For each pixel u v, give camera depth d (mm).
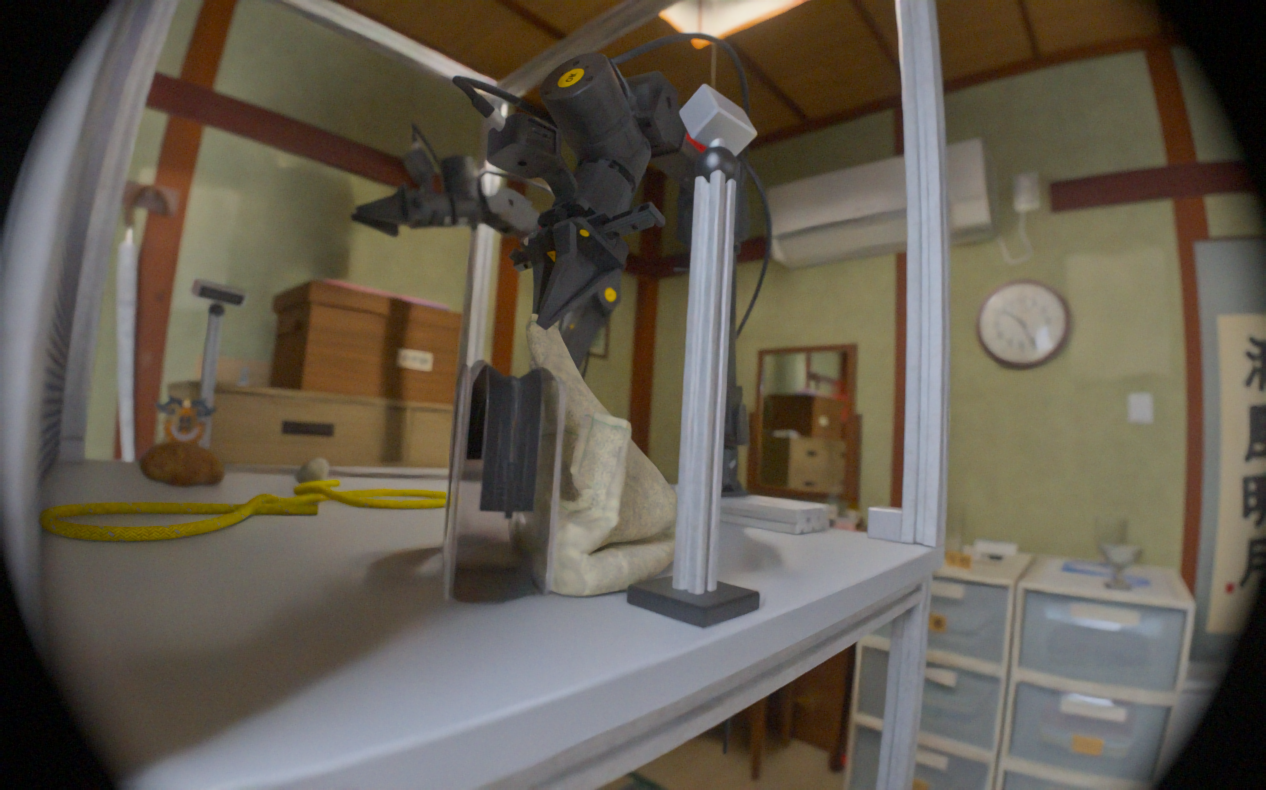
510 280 2314
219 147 1528
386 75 1912
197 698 175
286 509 546
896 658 617
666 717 291
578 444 381
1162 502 1477
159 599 264
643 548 412
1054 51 1735
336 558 398
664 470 2755
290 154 1683
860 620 487
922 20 665
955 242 1946
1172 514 1454
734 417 762
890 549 588
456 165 937
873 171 1961
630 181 491
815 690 1788
